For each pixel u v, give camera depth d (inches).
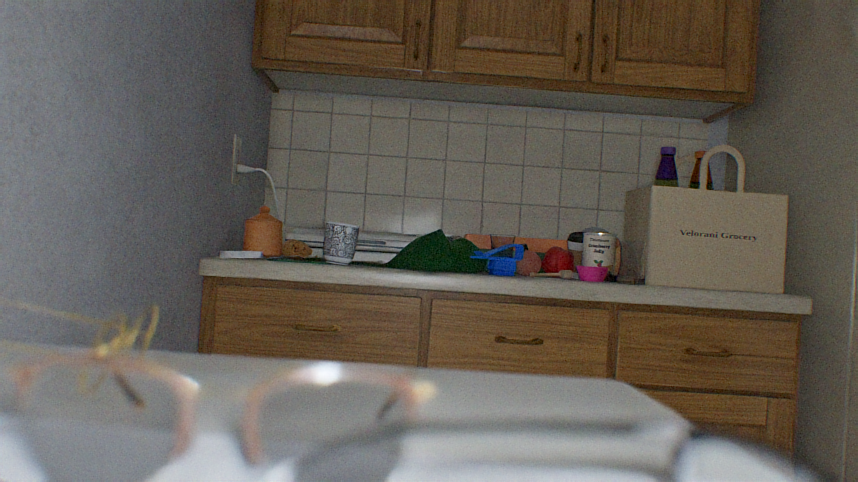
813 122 67.79
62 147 36.73
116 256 44.33
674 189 64.99
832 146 64.41
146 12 46.48
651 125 87.36
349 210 86.28
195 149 58.52
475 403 18.19
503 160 86.84
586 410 18.23
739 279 65.24
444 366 62.20
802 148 69.44
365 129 86.47
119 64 42.91
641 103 81.54
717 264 65.13
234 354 61.76
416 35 73.00
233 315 61.81
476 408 17.59
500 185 86.79
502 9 74.72
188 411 9.97
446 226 86.55
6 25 31.15
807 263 67.21
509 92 80.45
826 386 62.88
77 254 39.16
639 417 17.80
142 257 48.60
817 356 64.56
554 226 86.88
